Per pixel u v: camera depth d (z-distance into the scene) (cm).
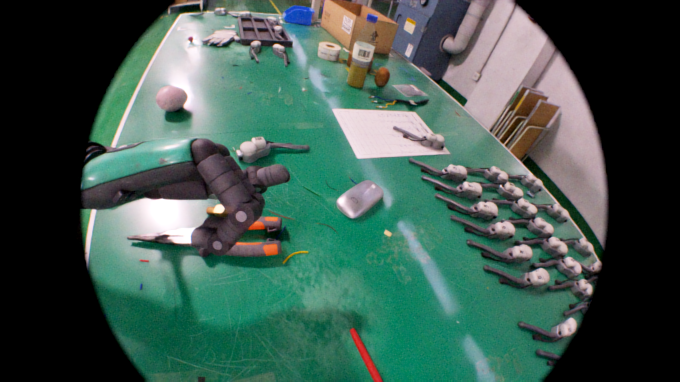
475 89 251.7
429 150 63.6
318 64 85.3
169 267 30.4
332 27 112.7
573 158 191.1
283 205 41.5
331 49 86.8
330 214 42.6
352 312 32.7
